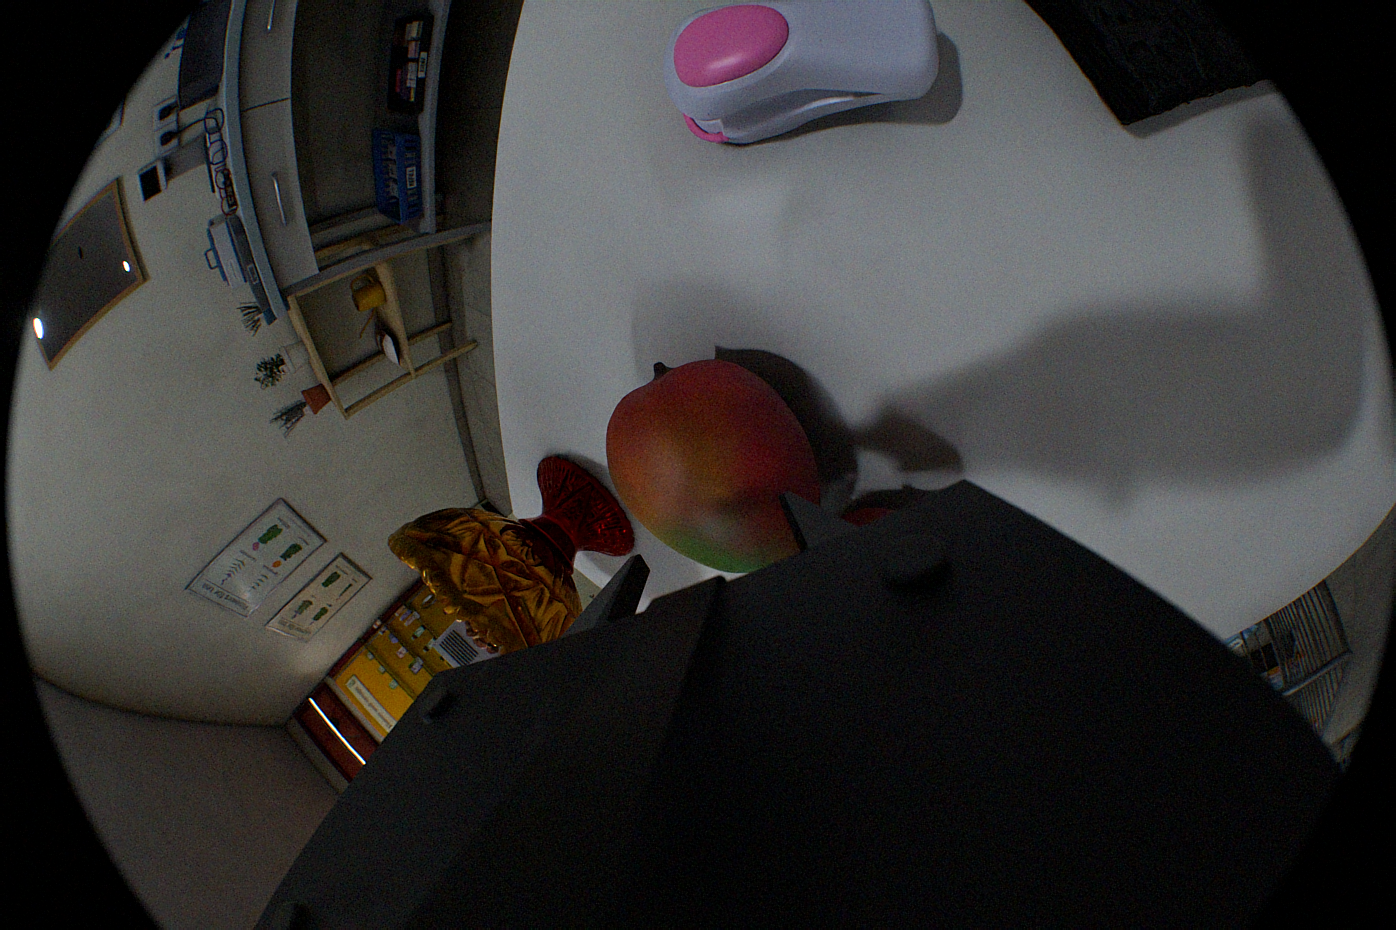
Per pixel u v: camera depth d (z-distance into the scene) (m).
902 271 0.114
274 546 1.177
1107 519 0.117
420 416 1.838
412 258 1.169
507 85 0.116
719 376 0.138
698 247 0.147
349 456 1.473
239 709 1.072
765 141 0.104
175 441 0.512
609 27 0.085
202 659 0.778
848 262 0.122
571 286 0.195
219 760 0.690
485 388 1.840
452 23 0.489
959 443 0.144
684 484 0.132
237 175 0.219
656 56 0.091
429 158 0.643
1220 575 0.081
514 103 0.124
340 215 0.735
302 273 0.536
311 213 0.646
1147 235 0.053
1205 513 0.080
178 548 0.608
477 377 1.812
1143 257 0.059
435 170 0.950
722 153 0.114
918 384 0.138
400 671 2.329
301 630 1.560
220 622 0.900
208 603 0.811
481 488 2.969
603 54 0.095
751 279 0.146
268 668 1.320
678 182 0.129
